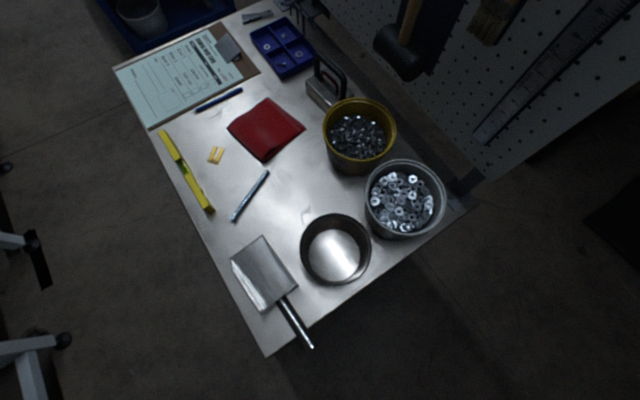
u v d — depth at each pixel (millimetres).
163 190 1633
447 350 1361
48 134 1755
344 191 673
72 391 1300
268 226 644
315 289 598
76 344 1363
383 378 1320
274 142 702
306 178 684
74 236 1540
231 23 857
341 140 644
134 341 1367
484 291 1454
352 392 1300
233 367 1332
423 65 488
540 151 1574
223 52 807
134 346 1360
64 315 1406
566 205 1615
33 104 1829
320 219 569
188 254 1510
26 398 1125
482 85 435
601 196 1634
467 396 1299
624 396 1310
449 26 430
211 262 1496
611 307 1434
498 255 1517
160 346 1360
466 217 1588
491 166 507
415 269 1490
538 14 328
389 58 495
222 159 700
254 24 856
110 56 1970
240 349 1358
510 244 1537
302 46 821
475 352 1359
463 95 476
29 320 1400
